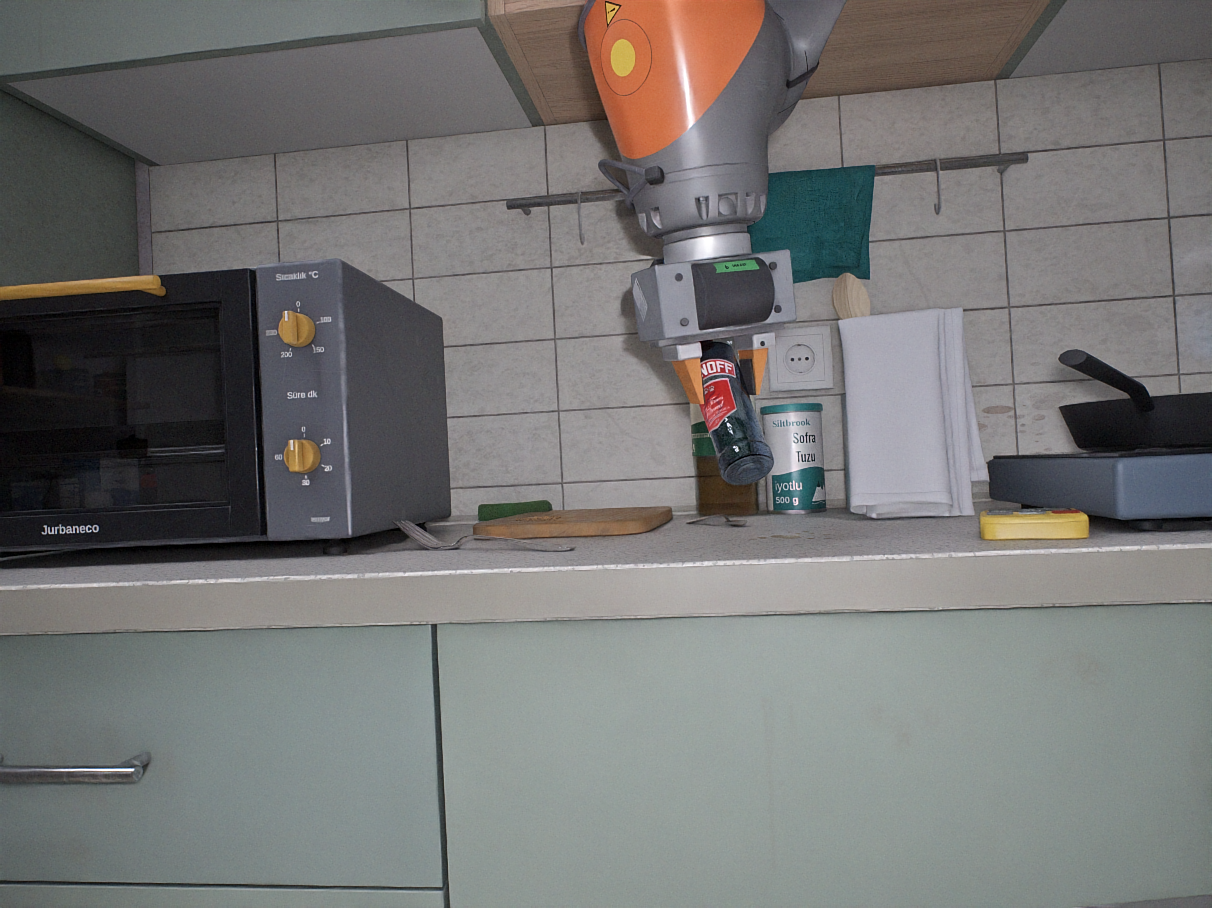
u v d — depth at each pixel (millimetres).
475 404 1242
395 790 661
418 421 998
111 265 1243
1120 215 1132
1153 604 593
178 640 685
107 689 693
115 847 690
